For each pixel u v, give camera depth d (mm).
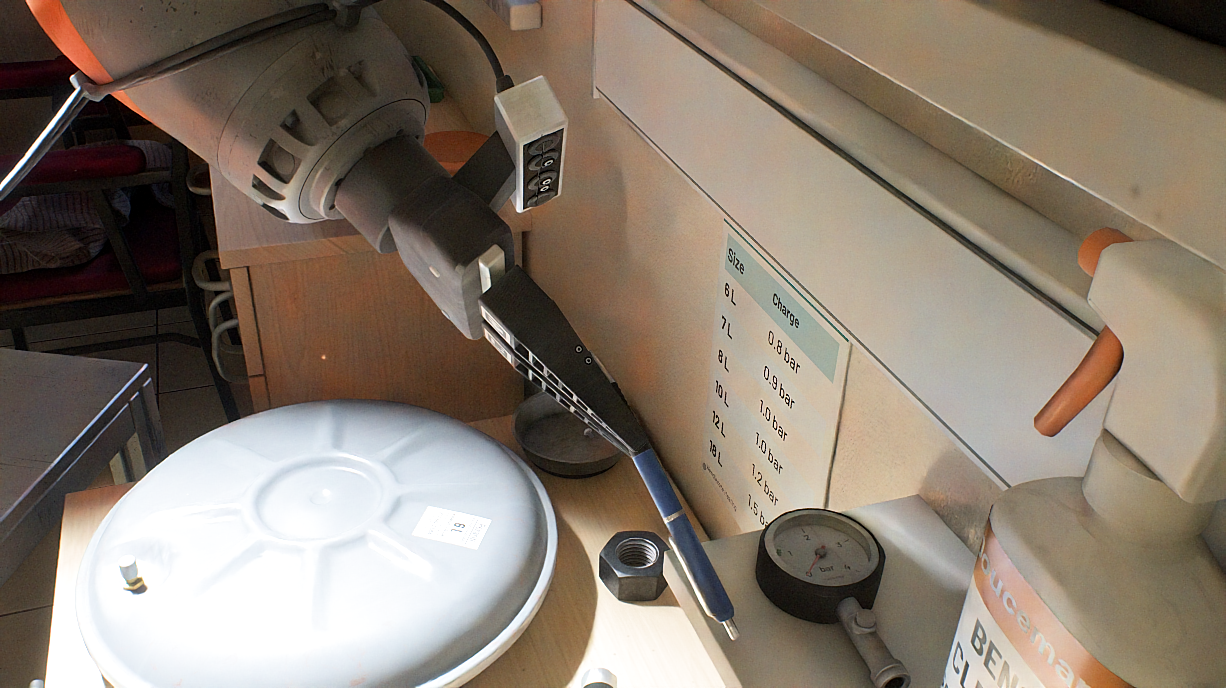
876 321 527
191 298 1870
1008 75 156
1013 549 335
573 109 1066
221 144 473
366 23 481
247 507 753
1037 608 324
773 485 753
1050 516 326
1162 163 133
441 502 776
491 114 1399
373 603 691
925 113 531
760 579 513
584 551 858
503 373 1377
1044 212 463
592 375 468
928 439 571
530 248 1313
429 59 1749
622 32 794
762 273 719
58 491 918
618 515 896
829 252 560
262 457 803
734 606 509
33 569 1867
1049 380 417
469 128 1502
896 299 508
